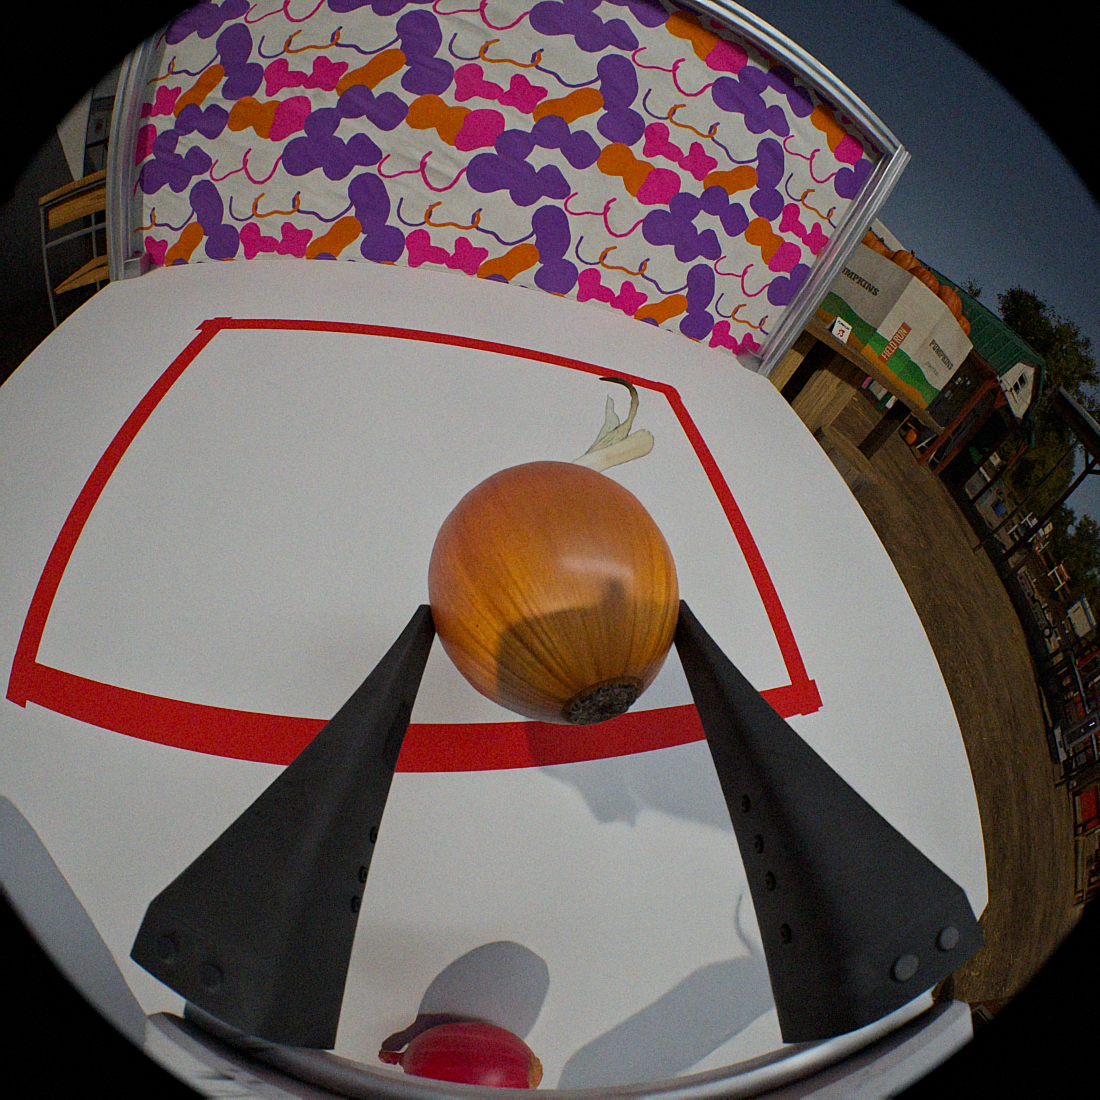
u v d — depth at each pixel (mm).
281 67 207
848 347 1159
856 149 364
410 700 96
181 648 172
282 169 355
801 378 1559
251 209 388
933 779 289
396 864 156
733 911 179
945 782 291
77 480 183
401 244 518
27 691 98
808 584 391
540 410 404
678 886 185
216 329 333
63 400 205
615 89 343
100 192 481
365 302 443
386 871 152
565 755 219
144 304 323
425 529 278
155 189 272
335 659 208
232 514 231
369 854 61
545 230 539
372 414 327
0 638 96
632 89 342
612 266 602
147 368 269
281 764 164
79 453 194
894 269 1065
